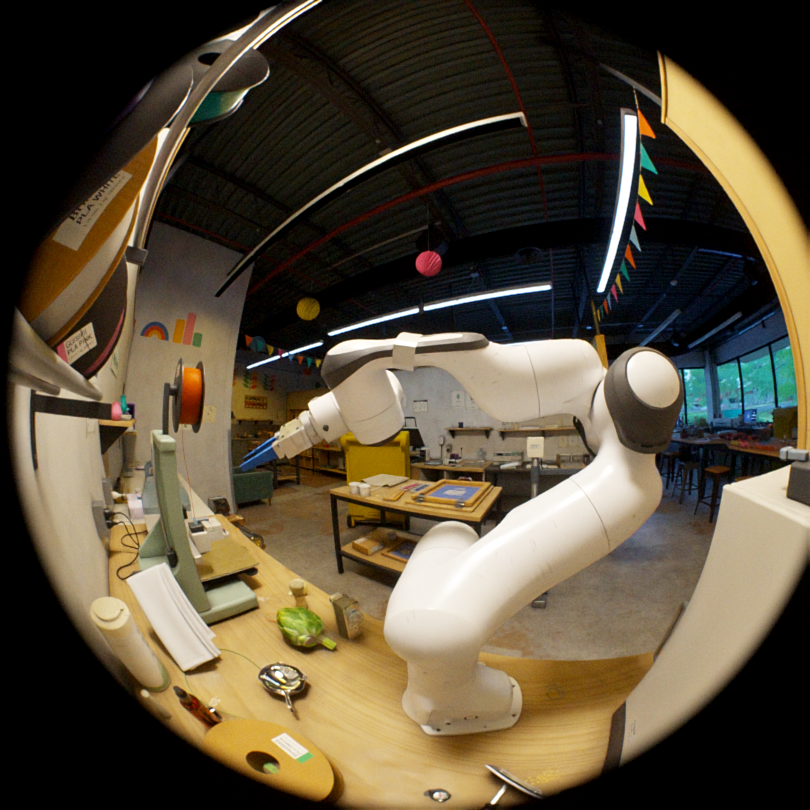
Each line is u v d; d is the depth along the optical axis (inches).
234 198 70.34
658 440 7.37
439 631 5.98
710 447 81.20
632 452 8.44
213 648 8.37
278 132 45.68
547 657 32.45
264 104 30.66
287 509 136.28
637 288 143.58
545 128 47.75
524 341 188.56
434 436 170.44
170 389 17.14
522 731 4.93
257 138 45.11
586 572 64.19
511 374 12.13
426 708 7.17
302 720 5.43
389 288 167.02
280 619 14.12
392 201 72.73
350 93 36.74
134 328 61.07
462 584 7.57
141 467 52.61
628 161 28.73
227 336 110.49
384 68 28.67
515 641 40.75
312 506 147.80
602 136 33.33
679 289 126.47
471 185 84.77
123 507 24.35
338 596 17.95
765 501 2.07
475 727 6.10
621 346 216.52
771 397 1268.77
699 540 50.49
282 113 38.16
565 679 8.97
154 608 6.76
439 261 71.06
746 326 98.95
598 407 10.34
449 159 70.89
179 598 9.46
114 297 4.87
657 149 33.80
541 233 77.55
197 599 11.89
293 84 27.21
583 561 7.65
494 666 12.58
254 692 6.45
